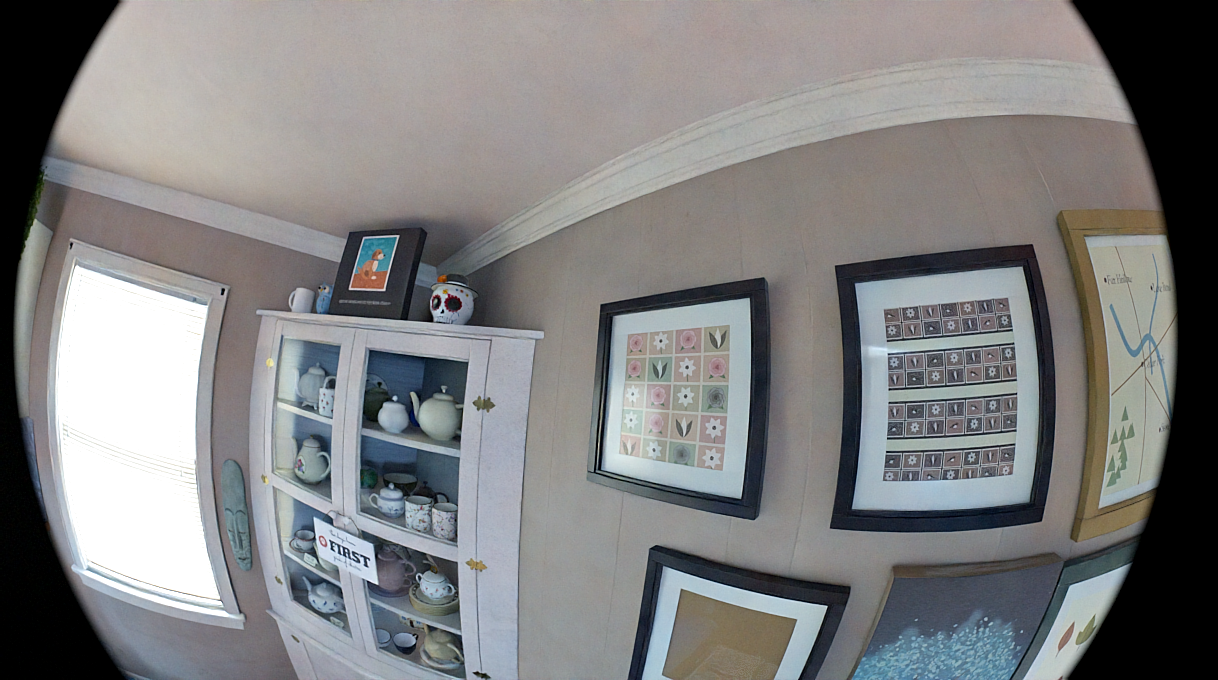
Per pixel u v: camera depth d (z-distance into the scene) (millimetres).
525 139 612
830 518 314
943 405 237
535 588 646
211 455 606
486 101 500
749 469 387
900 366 287
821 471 341
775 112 429
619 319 616
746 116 460
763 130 460
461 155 657
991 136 176
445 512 762
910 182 294
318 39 267
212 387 651
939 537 199
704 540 426
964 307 229
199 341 630
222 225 677
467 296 892
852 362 322
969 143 210
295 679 497
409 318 1337
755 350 416
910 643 145
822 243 392
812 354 384
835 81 336
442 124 551
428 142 602
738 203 499
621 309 598
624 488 517
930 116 252
